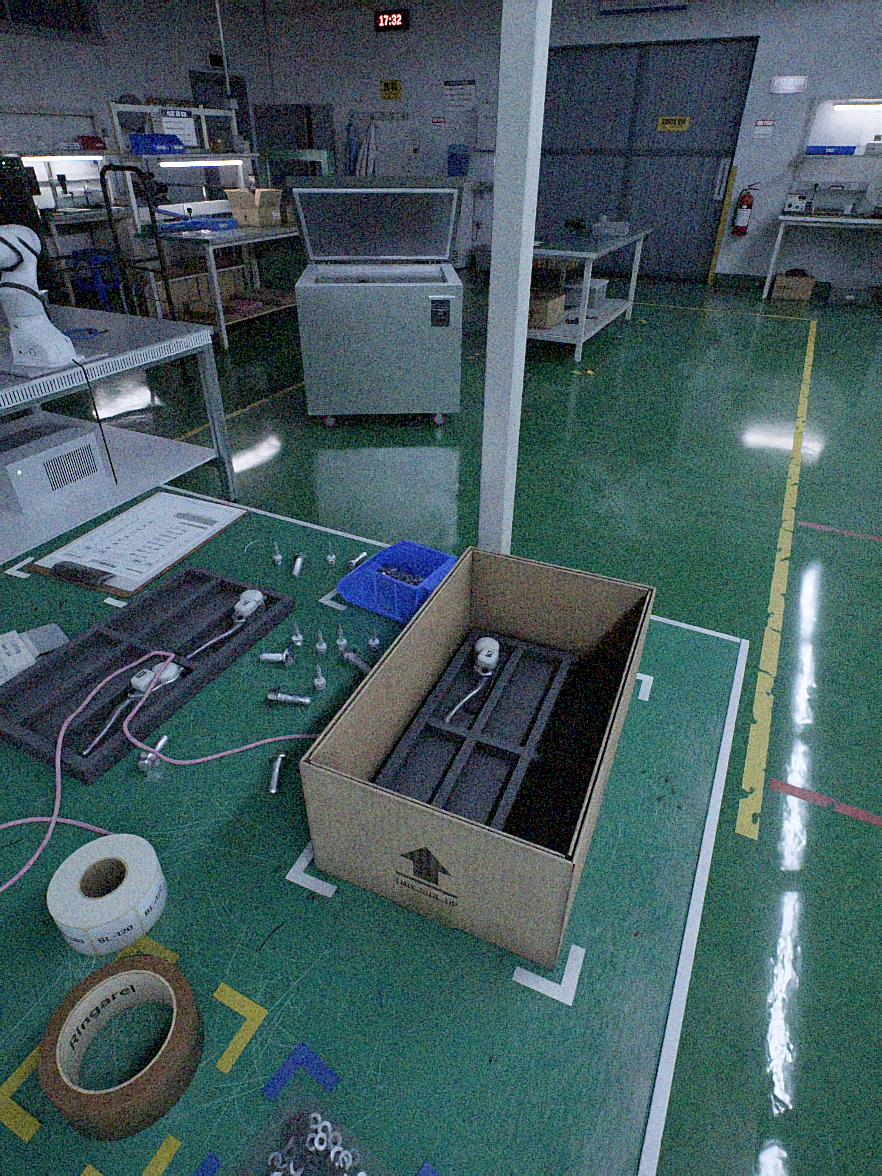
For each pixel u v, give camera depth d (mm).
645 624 730
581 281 5891
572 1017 538
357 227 3625
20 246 2027
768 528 2885
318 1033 528
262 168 6016
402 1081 501
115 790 724
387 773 708
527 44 655
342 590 1017
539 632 885
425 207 3462
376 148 8817
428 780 720
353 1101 490
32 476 2437
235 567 1105
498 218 747
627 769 752
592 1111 486
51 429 2638
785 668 2114
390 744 755
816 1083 1179
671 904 619
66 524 2389
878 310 6708
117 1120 455
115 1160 461
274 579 1075
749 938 1394
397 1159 463
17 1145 468
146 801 712
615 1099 492
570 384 4596
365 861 601
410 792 707
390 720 725
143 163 7627
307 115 8848
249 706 833
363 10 8085
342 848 606
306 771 566
